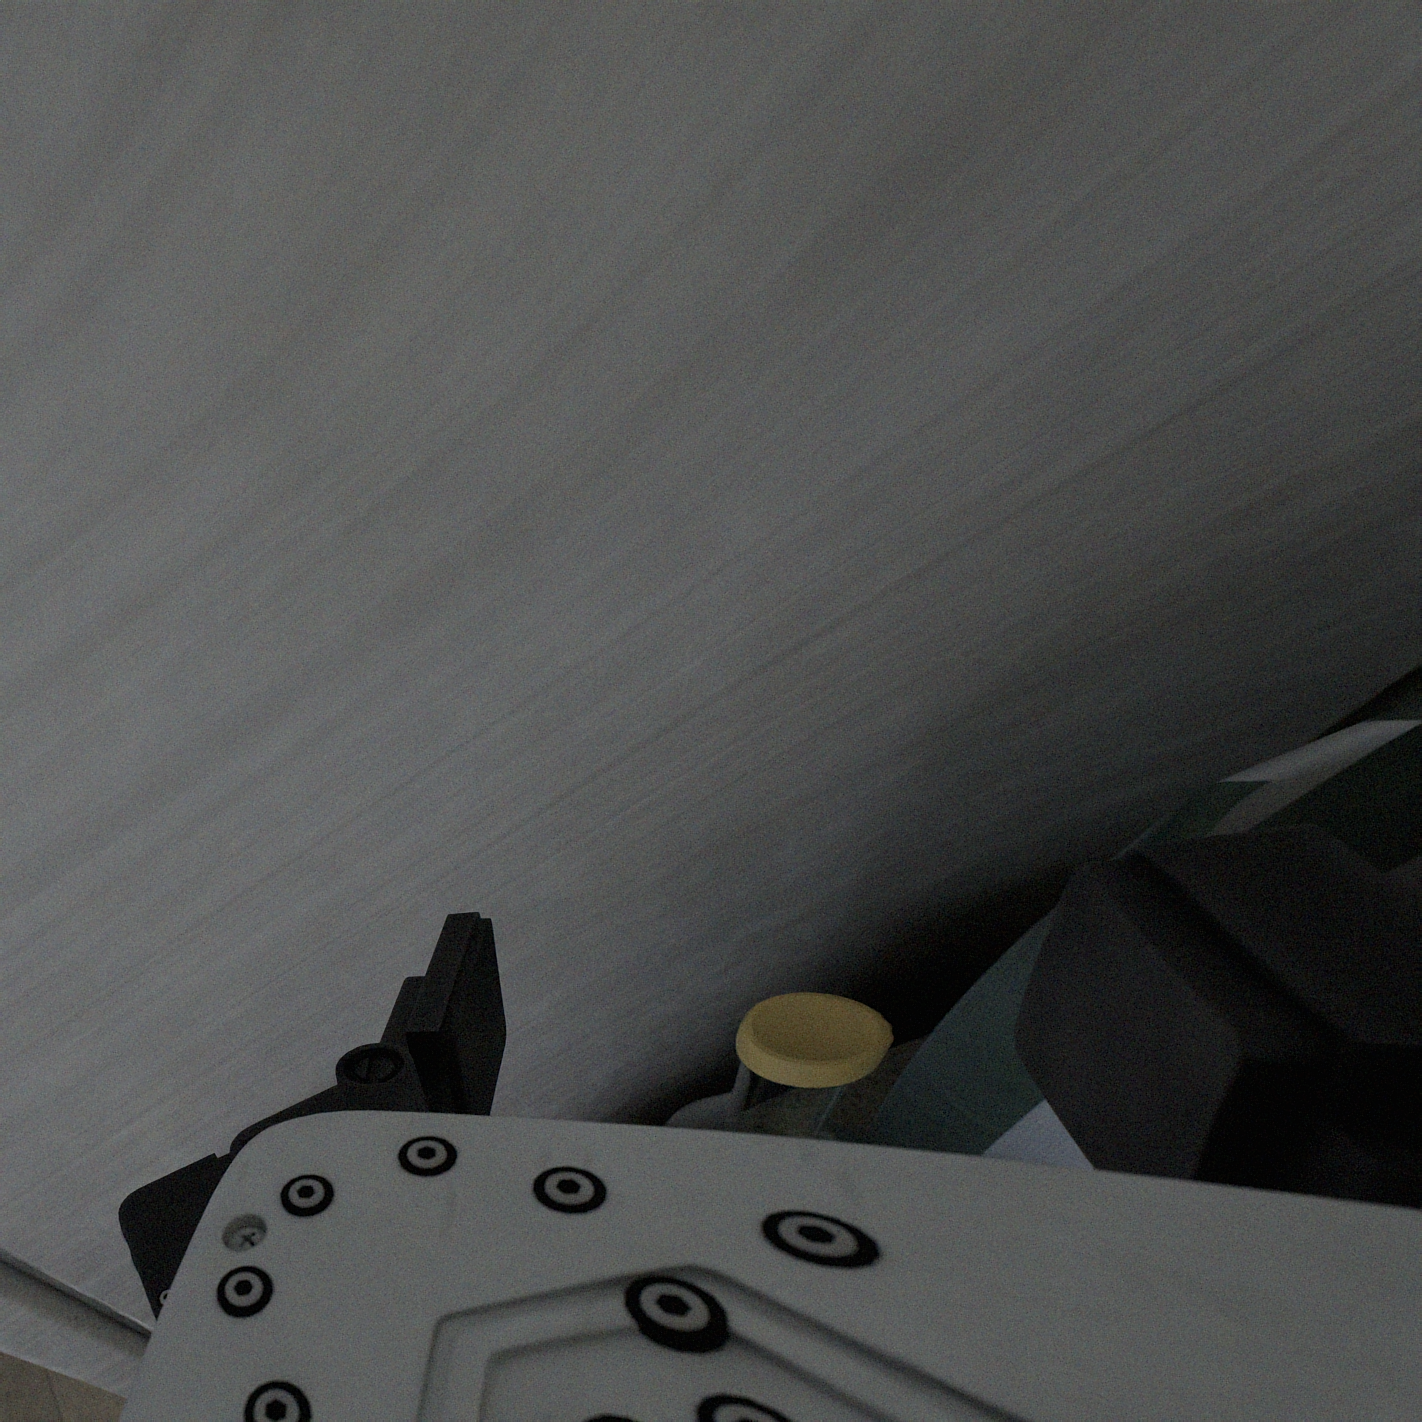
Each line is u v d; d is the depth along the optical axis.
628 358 0.208
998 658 0.339
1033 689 0.360
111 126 0.150
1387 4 0.239
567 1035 0.439
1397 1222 0.071
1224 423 0.299
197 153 0.155
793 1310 0.069
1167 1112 0.107
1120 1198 0.073
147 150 0.153
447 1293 0.079
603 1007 0.432
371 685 0.238
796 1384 0.066
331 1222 0.091
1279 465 0.319
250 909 0.282
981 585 0.309
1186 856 0.116
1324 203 0.263
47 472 0.172
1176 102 0.232
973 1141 0.373
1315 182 0.259
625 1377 0.069
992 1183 0.075
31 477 0.171
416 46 0.163
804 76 0.194
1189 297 0.265
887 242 0.220
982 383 0.255
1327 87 0.245
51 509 0.176
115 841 0.240
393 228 0.173
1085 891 0.120
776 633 0.288
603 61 0.176
